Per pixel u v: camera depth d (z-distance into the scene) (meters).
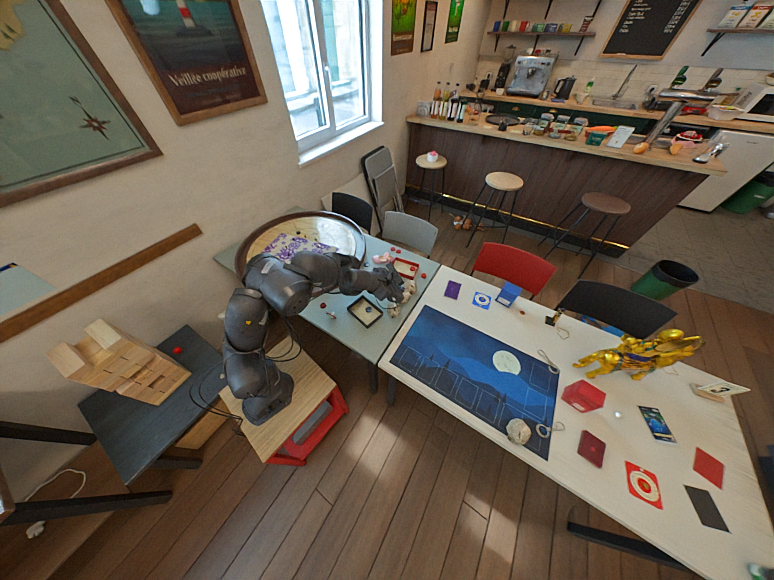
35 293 0.878
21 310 0.868
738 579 0.582
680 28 2.524
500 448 1.360
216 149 1.178
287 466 1.314
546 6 2.919
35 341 0.930
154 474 1.296
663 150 1.852
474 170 2.606
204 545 1.120
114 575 1.062
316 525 1.161
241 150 1.279
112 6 0.751
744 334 1.826
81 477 1.090
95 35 0.760
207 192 1.224
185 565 1.080
